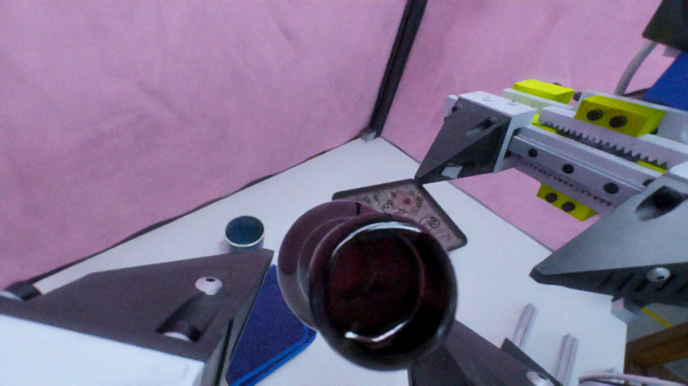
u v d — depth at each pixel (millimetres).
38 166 397
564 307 673
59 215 456
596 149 144
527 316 612
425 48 813
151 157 511
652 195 108
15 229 427
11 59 321
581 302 694
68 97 378
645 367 1272
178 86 468
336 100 804
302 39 586
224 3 441
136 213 562
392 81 878
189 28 431
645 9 520
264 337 475
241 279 76
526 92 189
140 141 481
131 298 55
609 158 137
